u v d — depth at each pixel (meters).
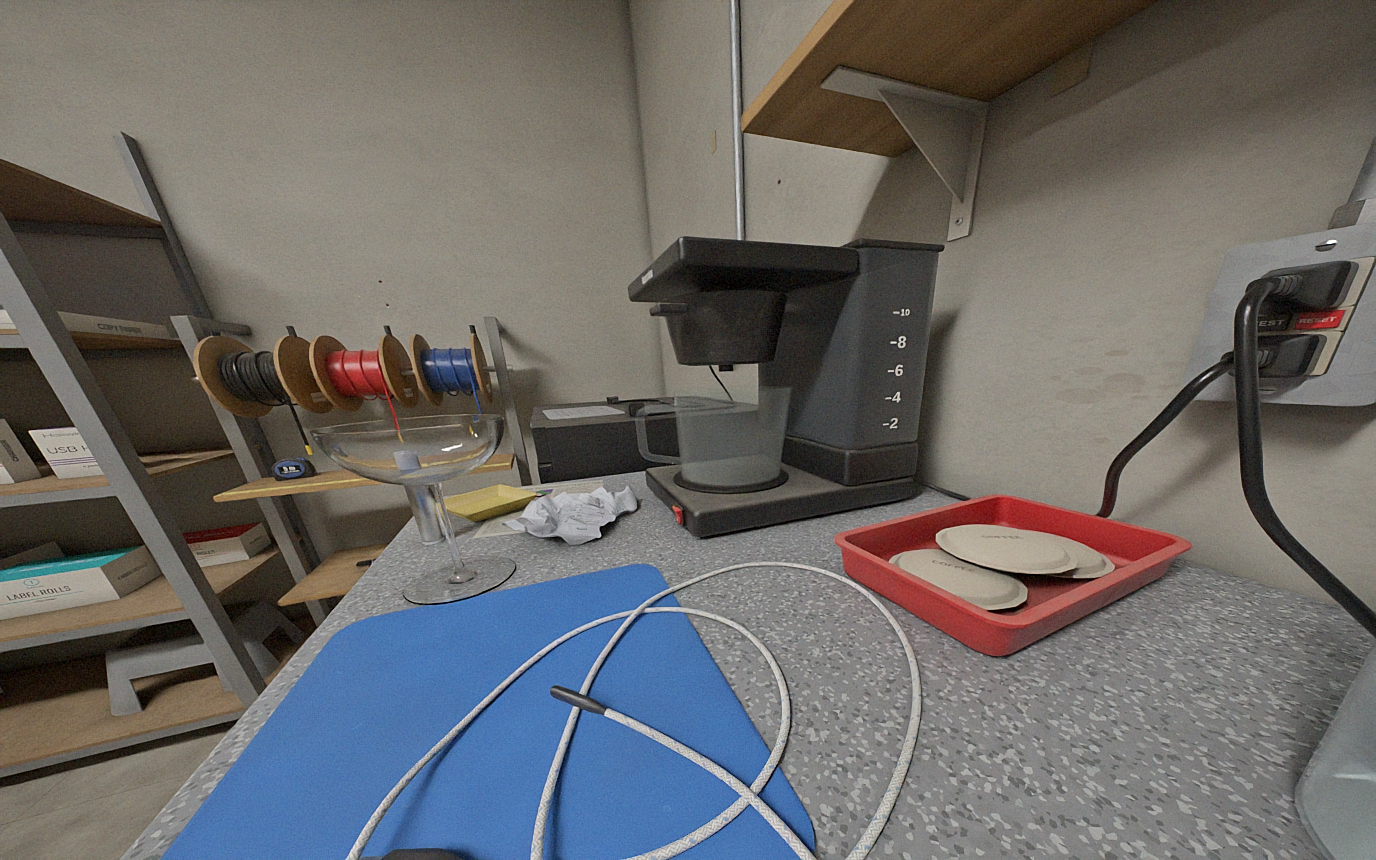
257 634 1.097
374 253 1.149
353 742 0.182
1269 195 0.251
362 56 1.029
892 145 0.451
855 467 0.413
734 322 0.365
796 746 0.173
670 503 0.434
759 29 0.665
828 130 0.417
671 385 1.464
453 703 0.201
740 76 0.728
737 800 0.149
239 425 1.000
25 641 0.811
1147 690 0.194
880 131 0.423
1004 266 0.394
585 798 0.154
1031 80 0.349
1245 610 0.250
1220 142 0.264
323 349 0.981
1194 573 0.293
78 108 0.904
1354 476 0.241
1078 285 0.344
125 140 0.919
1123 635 0.232
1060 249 0.351
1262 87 0.246
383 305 1.190
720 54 0.784
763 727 0.183
